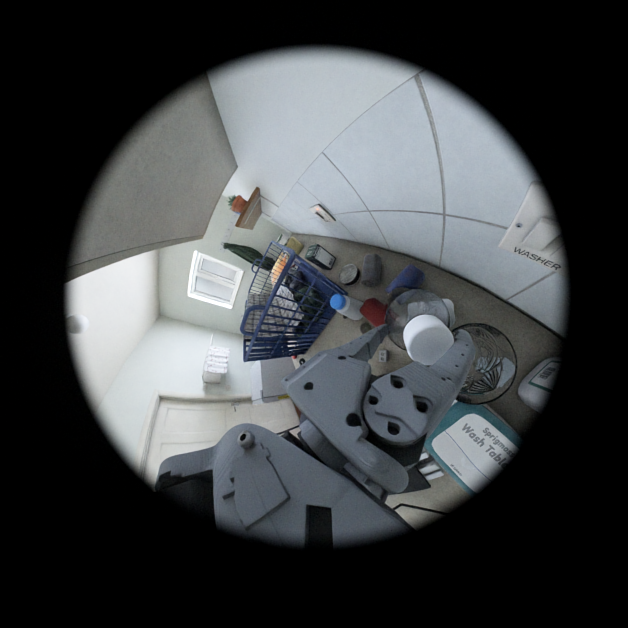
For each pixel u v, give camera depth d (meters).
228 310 1.739
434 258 0.175
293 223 0.740
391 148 0.060
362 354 0.070
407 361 0.187
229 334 1.919
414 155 0.052
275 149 0.131
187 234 0.201
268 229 1.402
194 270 1.223
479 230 0.059
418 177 0.072
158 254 0.760
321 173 0.159
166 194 0.078
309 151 0.119
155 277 0.819
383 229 0.228
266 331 0.268
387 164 0.082
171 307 1.156
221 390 1.054
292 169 0.186
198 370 1.037
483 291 0.104
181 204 0.125
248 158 0.176
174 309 1.199
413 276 0.189
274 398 0.771
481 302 0.105
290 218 0.641
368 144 0.068
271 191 0.363
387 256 0.297
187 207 0.148
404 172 0.078
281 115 0.058
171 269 0.958
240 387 1.266
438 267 0.195
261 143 0.119
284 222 0.872
